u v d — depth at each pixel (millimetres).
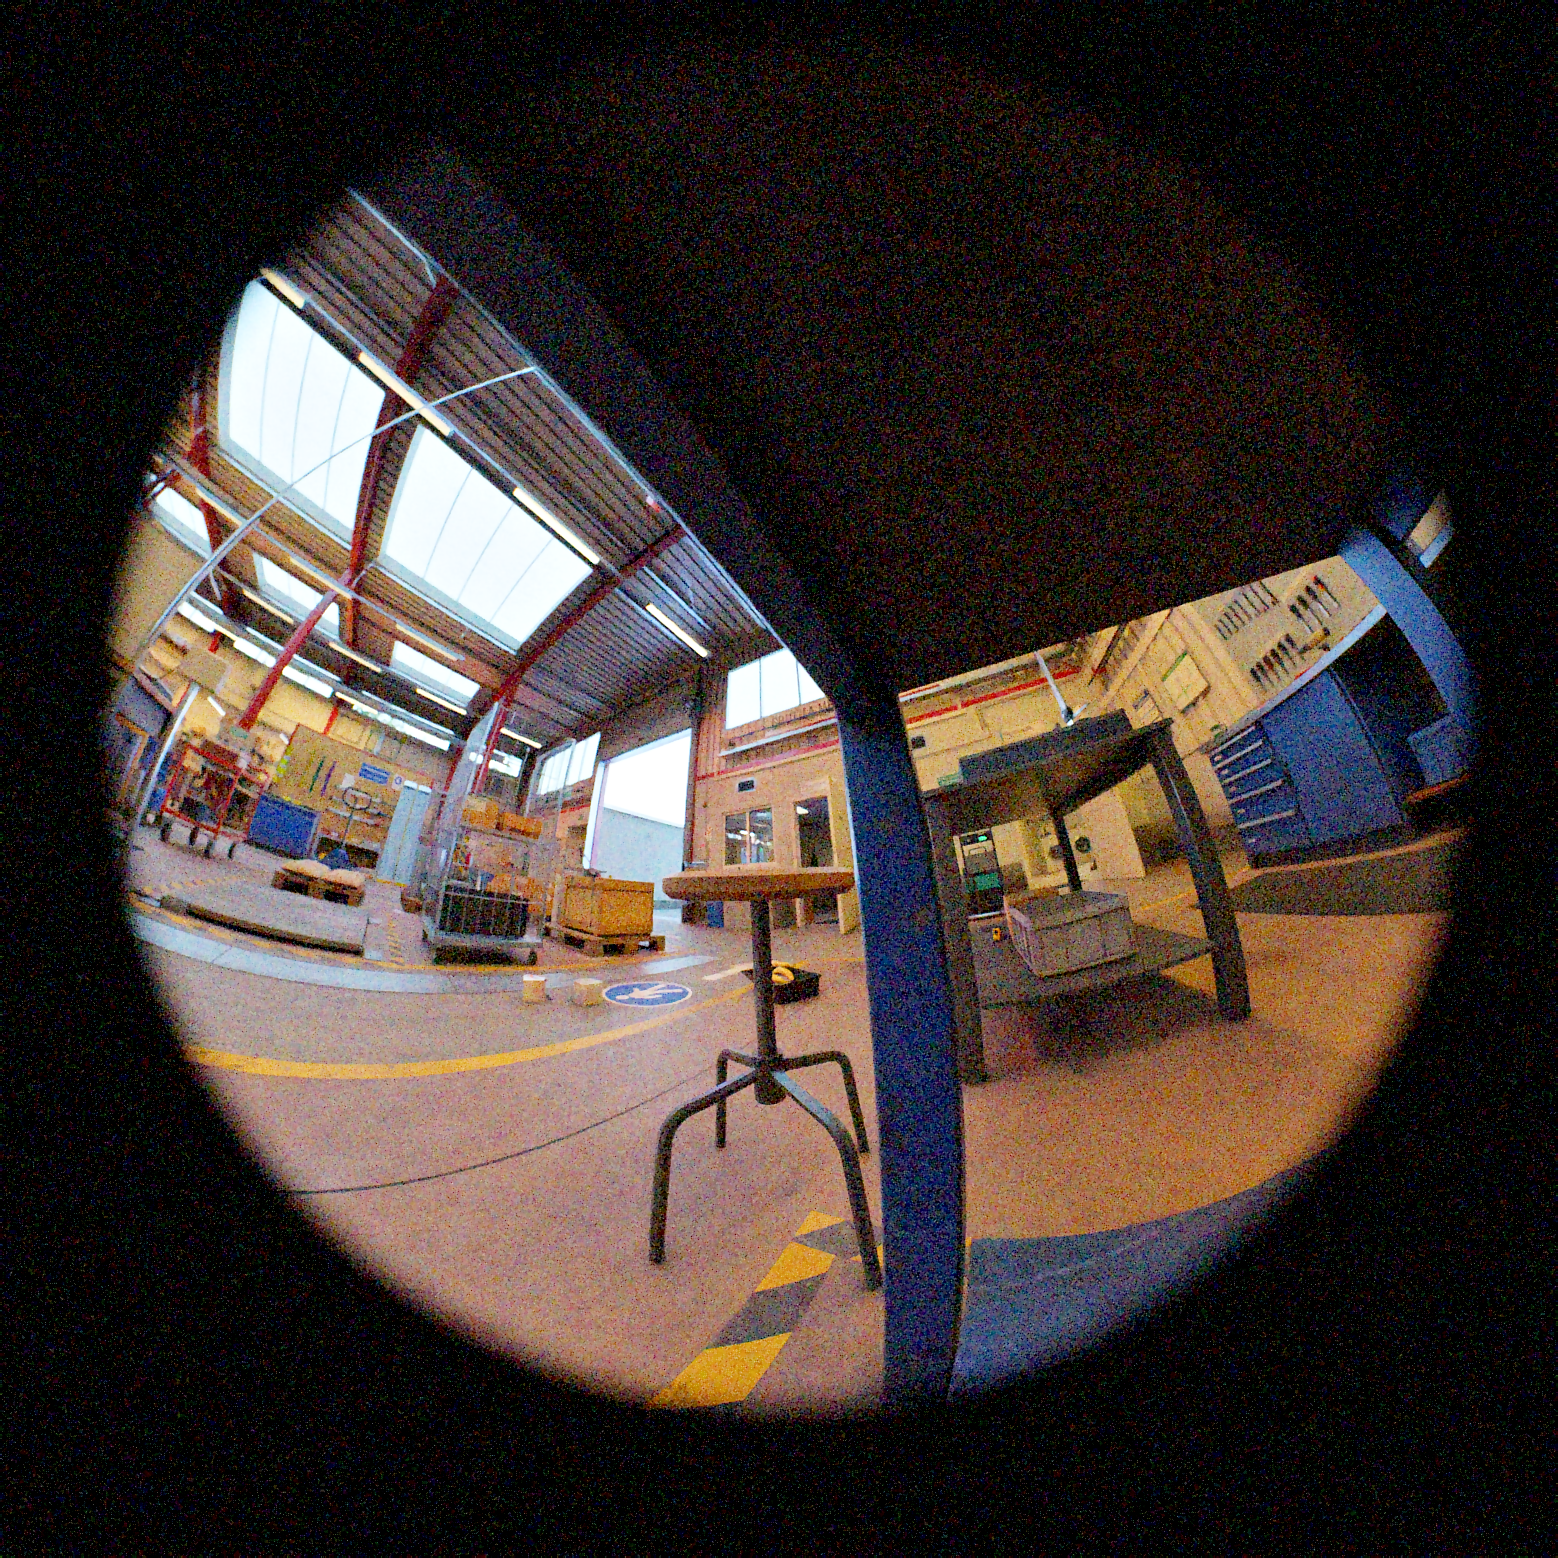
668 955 2360
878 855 231
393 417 1946
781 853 5179
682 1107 272
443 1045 444
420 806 4331
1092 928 586
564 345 56
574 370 64
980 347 90
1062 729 765
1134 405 91
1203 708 1734
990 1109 379
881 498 169
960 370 102
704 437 96
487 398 2489
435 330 1369
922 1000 170
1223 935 331
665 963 2056
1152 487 130
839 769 5325
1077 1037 506
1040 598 235
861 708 271
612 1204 193
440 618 5603
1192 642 1713
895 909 207
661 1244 134
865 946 205
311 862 1275
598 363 64
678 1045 816
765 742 5991
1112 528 166
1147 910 1220
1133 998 546
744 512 122
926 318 83
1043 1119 298
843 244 59
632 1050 739
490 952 1502
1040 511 166
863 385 114
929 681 344
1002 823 1666
